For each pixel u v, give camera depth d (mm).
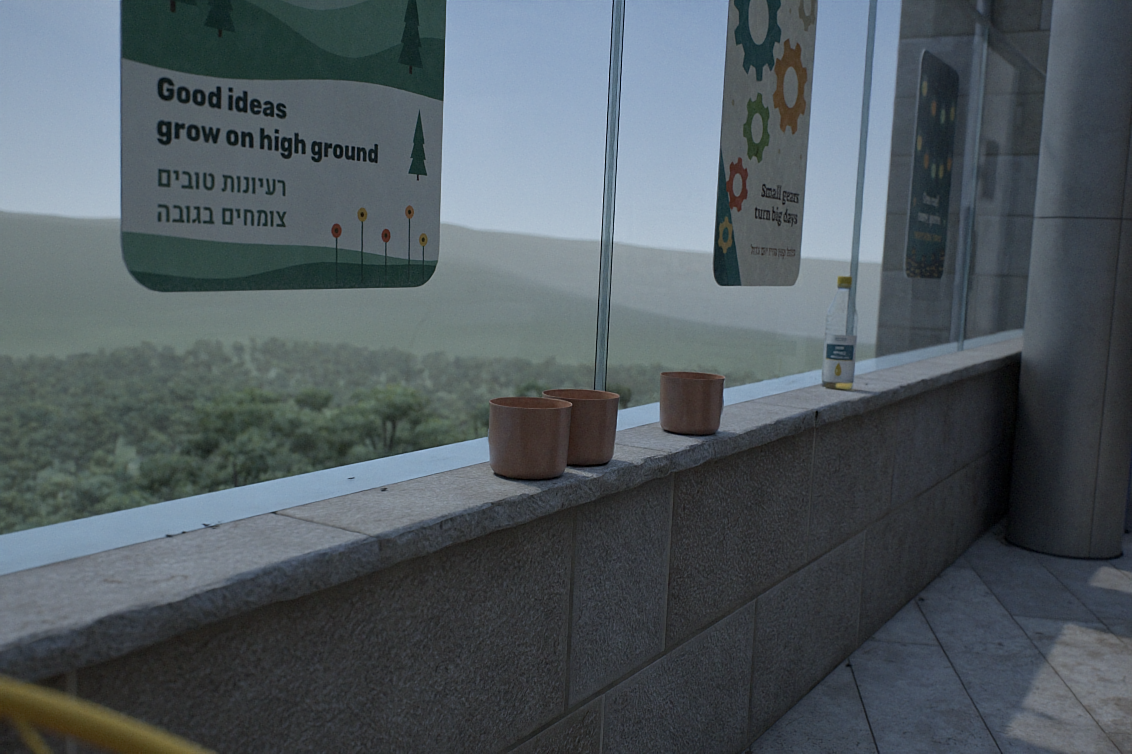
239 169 1241
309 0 1305
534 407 1678
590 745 1775
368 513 1353
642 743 1935
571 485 1601
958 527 3945
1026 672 2887
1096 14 3881
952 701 2672
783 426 2306
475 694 1487
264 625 1150
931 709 2619
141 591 1024
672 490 1945
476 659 1481
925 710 2611
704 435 2049
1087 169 3926
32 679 904
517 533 1538
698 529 2049
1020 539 4167
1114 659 3014
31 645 902
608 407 1698
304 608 1197
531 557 1573
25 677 900
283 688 1180
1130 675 2899
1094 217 3930
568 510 1648
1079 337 3976
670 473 1930
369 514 1348
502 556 1509
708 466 2062
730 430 2120
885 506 3113
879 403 2864
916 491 3392
